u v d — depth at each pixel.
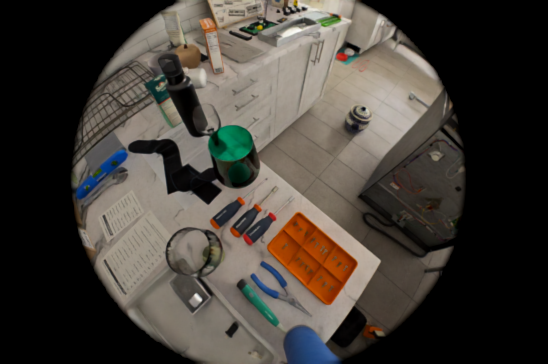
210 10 0.980
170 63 0.394
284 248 0.431
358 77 2.303
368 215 1.412
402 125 1.905
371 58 2.599
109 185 0.491
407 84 2.320
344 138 1.778
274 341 0.341
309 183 1.536
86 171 0.521
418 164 0.937
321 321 0.361
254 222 0.463
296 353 0.242
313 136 1.779
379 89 2.201
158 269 0.402
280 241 0.439
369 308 1.096
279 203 0.489
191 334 0.339
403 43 3.146
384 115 1.965
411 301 1.093
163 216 0.464
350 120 1.701
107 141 0.573
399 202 1.217
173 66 0.387
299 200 0.494
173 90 0.415
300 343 0.266
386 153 1.633
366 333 0.984
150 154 0.555
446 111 0.718
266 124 1.350
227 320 0.358
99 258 0.399
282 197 0.497
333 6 1.910
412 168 0.984
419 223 1.185
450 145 0.708
